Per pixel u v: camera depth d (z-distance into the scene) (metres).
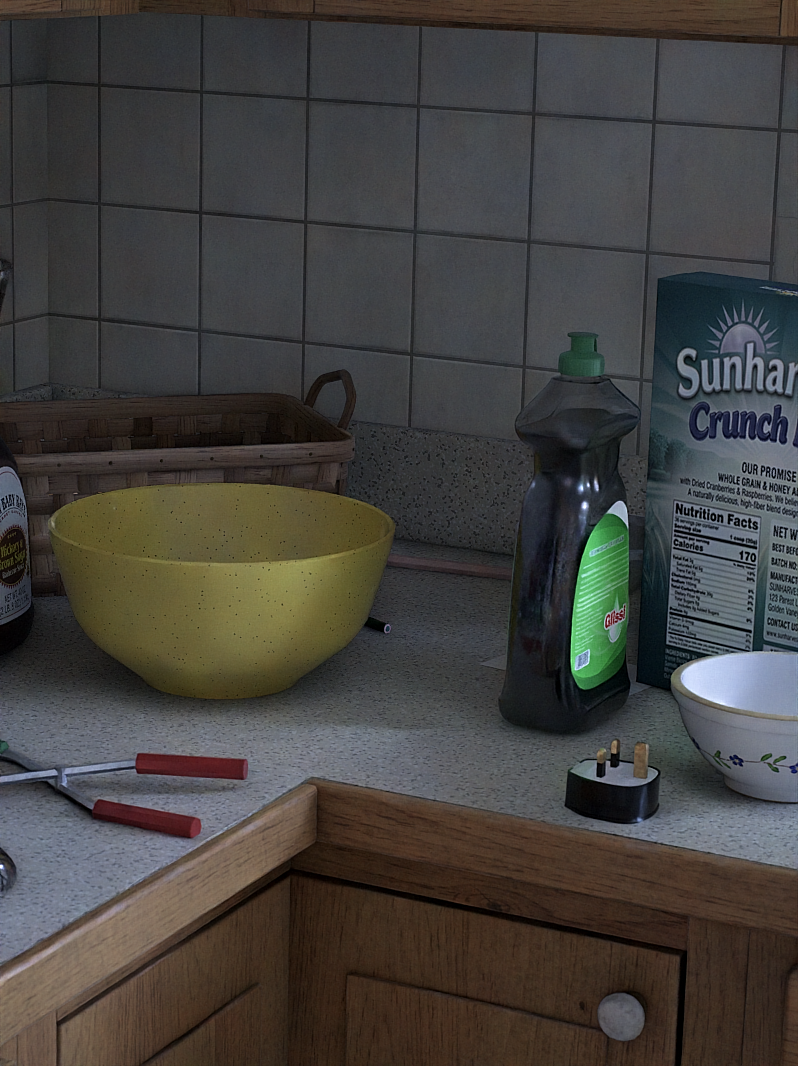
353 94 2.269
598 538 1.777
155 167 2.372
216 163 2.343
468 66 2.215
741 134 2.121
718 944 1.624
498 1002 1.704
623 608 1.833
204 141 2.344
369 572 1.833
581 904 1.662
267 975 1.744
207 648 1.791
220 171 2.343
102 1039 1.558
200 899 1.557
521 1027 1.694
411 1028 1.732
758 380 1.801
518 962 1.691
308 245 2.319
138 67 2.359
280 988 1.764
